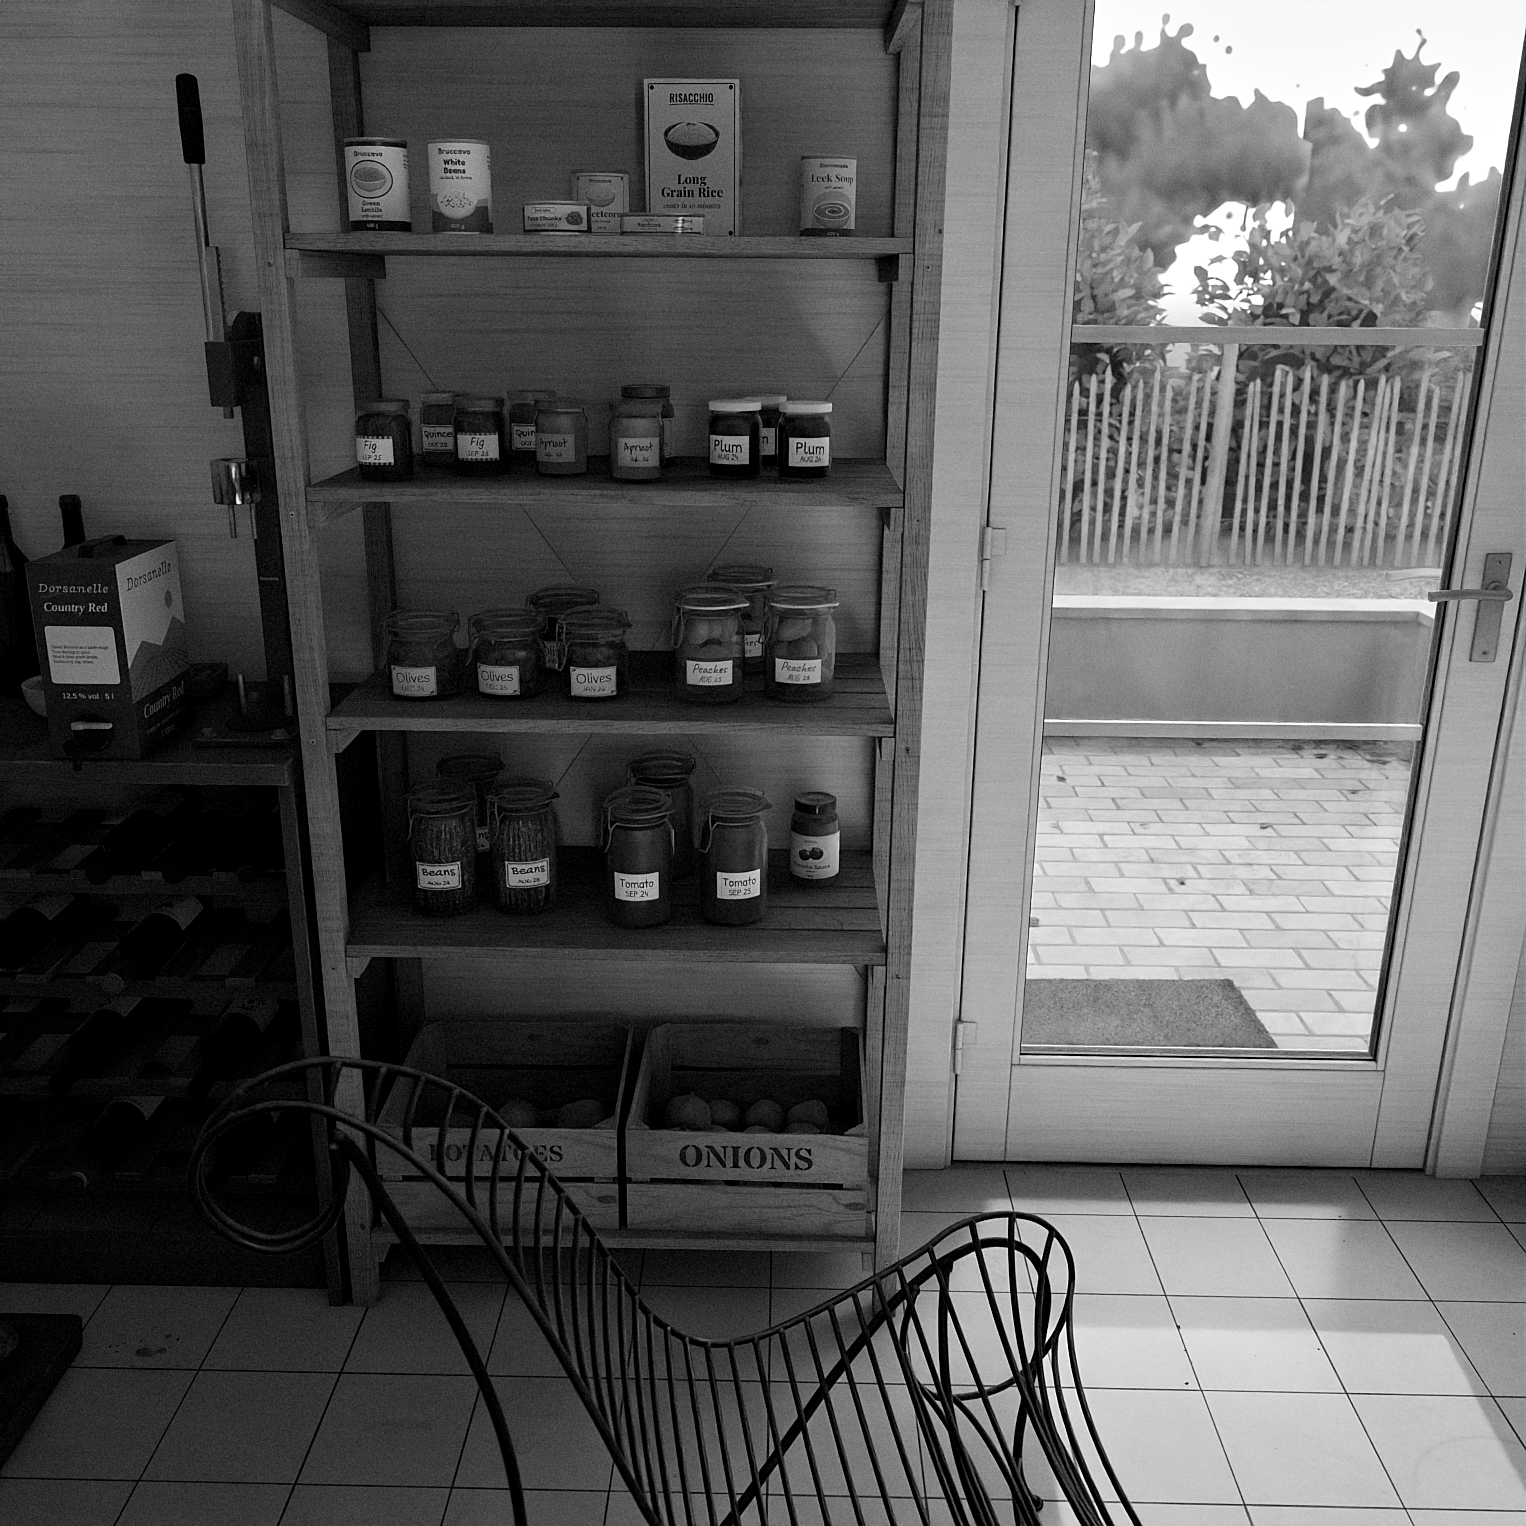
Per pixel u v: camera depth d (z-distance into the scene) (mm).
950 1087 2522
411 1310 2201
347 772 2193
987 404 2167
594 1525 1822
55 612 1872
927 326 1751
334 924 2011
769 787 2364
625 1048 2429
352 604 2284
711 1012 2491
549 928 2081
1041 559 2240
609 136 2067
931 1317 2194
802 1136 2120
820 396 2172
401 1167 2149
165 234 2120
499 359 2165
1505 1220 2434
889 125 2055
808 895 2200
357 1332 2154
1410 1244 2371
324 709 1922
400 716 1925
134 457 2221
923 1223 2415
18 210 2114
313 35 2035
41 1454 1925
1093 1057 2513
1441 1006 2460
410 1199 2166
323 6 1823
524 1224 2179
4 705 2178
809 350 2152
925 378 1770
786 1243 2159
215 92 2060
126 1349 2116
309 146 2080
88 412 2201
